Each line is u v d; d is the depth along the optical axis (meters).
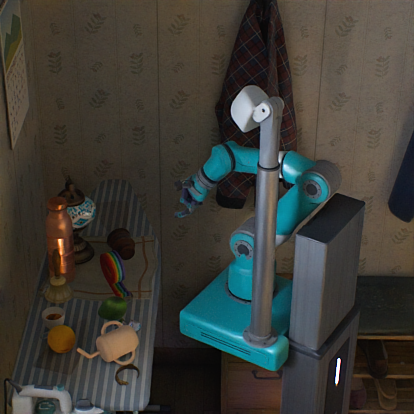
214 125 3.332
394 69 3.213
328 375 2.618
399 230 3.545
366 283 3.577
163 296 3.719
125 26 3.149
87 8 3.119
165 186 3.462
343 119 3.313
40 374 2.554
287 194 2.471
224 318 2.600
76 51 3.197
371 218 3.520
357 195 3.470
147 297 2.829
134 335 2.586
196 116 3.315
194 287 3.694
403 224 3.531
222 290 2.703
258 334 2.505
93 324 2.726
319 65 3.210
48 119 3.330
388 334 3.388
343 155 3.386
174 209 3.512
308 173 2.384
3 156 2.794
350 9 3.107
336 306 2.558
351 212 2.472
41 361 2.596
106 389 2.508
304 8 3.108
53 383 2.526
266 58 3.088
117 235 2.984
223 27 3.146
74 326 2.718
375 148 3.369
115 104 3.296
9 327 2.912
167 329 3.803
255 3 3.041
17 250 3.016
